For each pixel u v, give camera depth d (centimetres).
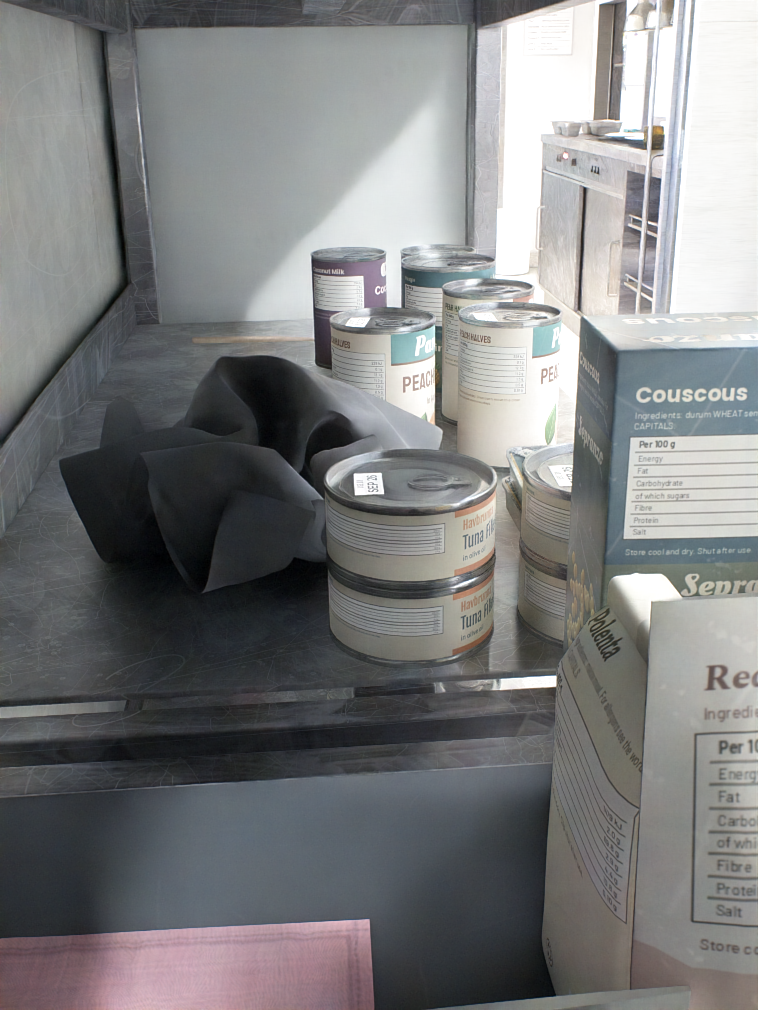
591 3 672.6
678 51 295.4
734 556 33.9
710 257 304.4
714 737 17.1
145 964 34.5
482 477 53.5
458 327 77.6
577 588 37.9
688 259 304.4
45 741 47.8
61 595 60.0
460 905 36.9
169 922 36.4
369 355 73.2
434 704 50.0
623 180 433.4
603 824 26.2
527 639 54.4
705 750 17.2
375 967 34.4
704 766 17.2
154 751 48.4
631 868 25.4
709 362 31.7
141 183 122.5
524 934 35.6
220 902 37.2
